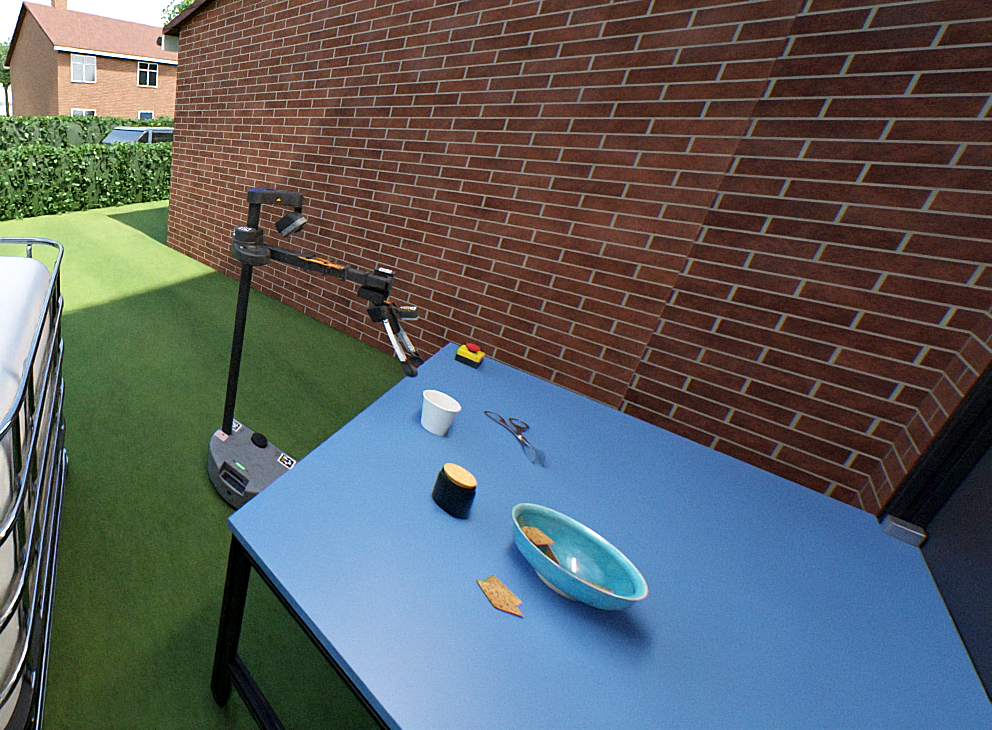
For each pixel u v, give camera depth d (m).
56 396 1.220
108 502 1.582
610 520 0.899
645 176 1.623
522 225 1.967
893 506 0.882
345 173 2.734
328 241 2.903
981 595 0.698
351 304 2.800
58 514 1.423
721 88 1.451
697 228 1.528
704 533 0.873
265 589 1.294
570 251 1.832
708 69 1.470
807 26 1.288
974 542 0.746
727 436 1.503
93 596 1.270
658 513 0.916
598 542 0.768
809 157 1.309
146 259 4.321
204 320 3.022
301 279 3.145
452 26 2.126
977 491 0.781
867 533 0.876
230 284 3.688
